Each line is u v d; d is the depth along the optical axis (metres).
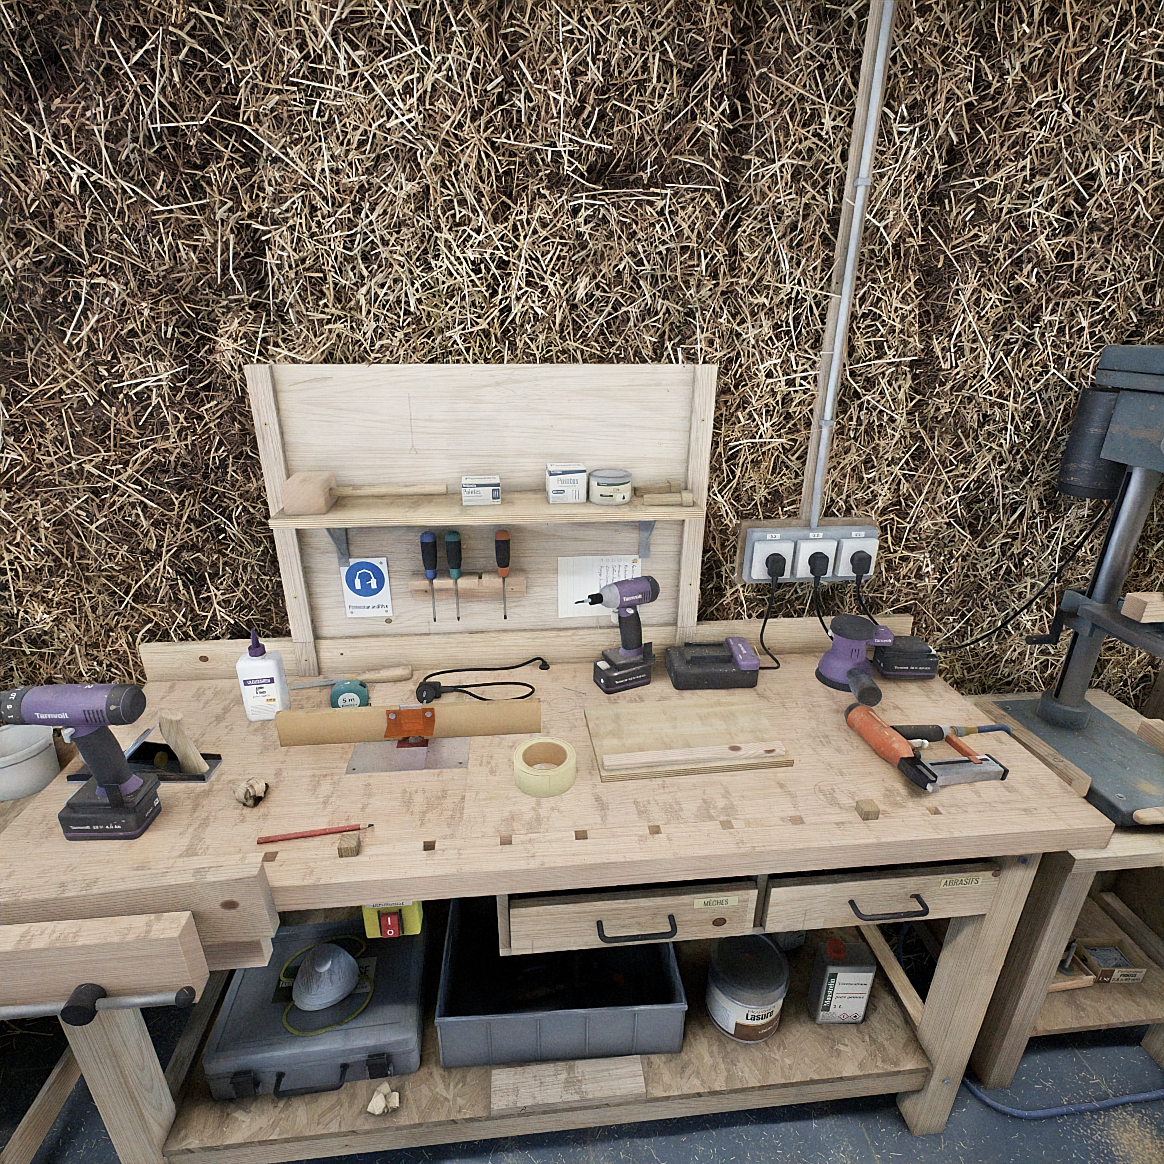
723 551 1.553
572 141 1.228
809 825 1.065
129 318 1.253
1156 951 1.788
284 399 1.277
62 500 1.333
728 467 1.500
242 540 1.422
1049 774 1.188
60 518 1.372
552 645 1.527
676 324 1.366
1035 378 1.462
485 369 1.294
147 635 1.486
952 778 1.138
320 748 1.244
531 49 1.165
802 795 1.131
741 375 1.405
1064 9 1.226
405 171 1.178
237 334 1.263
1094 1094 1.494
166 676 1.458
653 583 1.391
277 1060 1.247
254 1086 1.247
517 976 1.475
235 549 1.428
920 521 1.551
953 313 1.397
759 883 1.095
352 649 1.479
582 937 1.080
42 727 1.364
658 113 1.240
